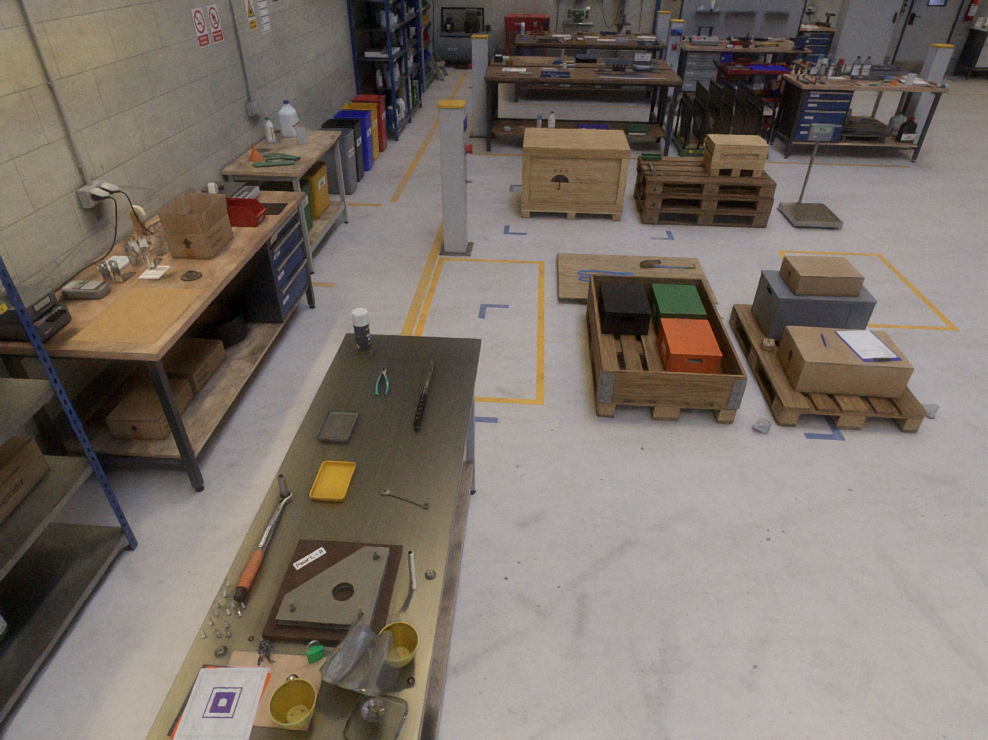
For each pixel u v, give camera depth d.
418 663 1.517
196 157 4.375
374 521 1.881
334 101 7.294
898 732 2.246
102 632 2.543
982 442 3.537
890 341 3.736
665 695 2.351
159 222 3.828
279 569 1.737
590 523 3.033
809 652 2.496
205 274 3.257
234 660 1.515
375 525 1.868
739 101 8.014
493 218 6.236
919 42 12.612
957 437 3.571
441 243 5.728
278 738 1.373
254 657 1.522
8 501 2.332
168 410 2.876
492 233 5.927
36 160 2.967
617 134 6.240
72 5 3.148
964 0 12.146
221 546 2.903
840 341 3.734
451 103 4.894
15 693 2.226
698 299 4.231
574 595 2.704
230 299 4.066
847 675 2.419
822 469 3.350
